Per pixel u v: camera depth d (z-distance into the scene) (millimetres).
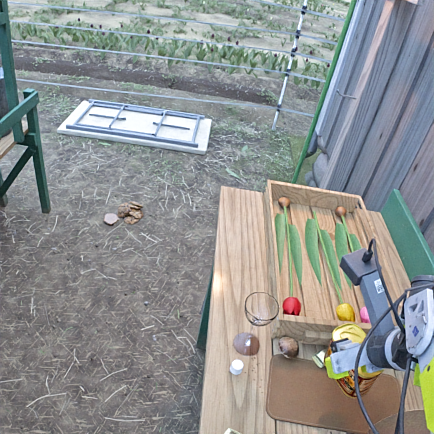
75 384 1373
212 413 609
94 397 1348
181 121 3211
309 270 911
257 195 1143
